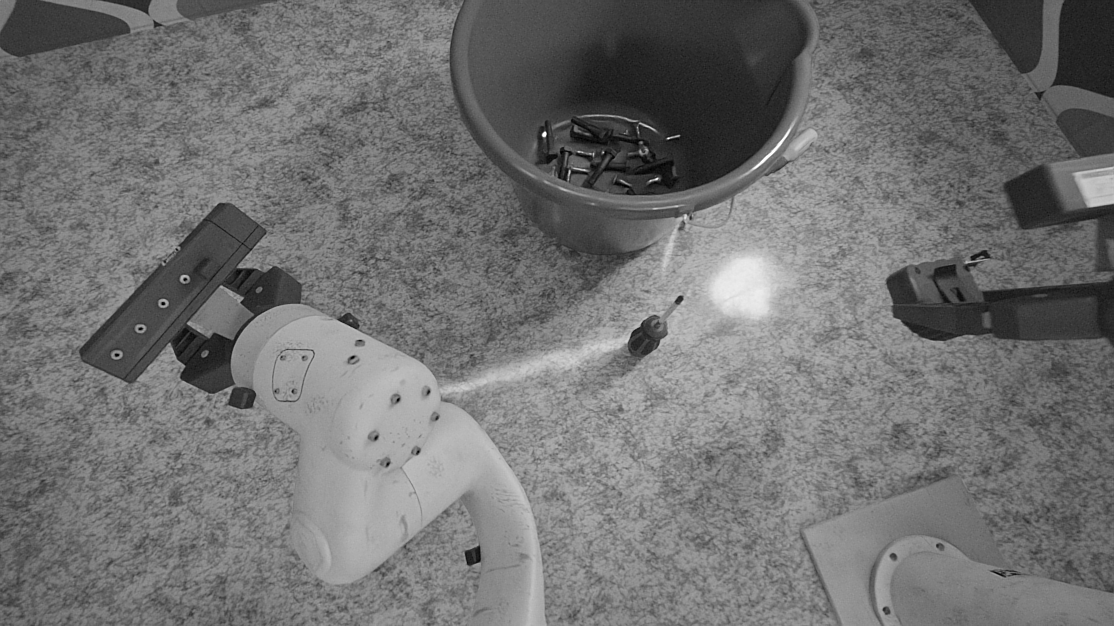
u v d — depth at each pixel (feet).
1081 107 2.344
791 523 1.914
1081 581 1.862
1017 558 1.884
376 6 2.646
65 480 1.942
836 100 2.490
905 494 1.922
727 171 1.823
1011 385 2.076
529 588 1.116
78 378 2.058
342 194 2.316
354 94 2.480
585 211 1.458
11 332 2.113
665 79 2.191
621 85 2.312
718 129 2.040
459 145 2.398
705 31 1.926
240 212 1.104
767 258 2.236
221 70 2.517
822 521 1.909
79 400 2.032
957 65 2.558
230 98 2.468
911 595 1.691
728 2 1.793
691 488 1.949
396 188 2.327
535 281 2.197
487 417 2.023
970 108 2.481
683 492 1.944
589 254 2.236
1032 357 2.112
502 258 2.228
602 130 2.292
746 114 1.841
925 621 1.626
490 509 1.261
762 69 1.772
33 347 2.095
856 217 2.300
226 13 2.625
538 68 2.117
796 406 2.045
